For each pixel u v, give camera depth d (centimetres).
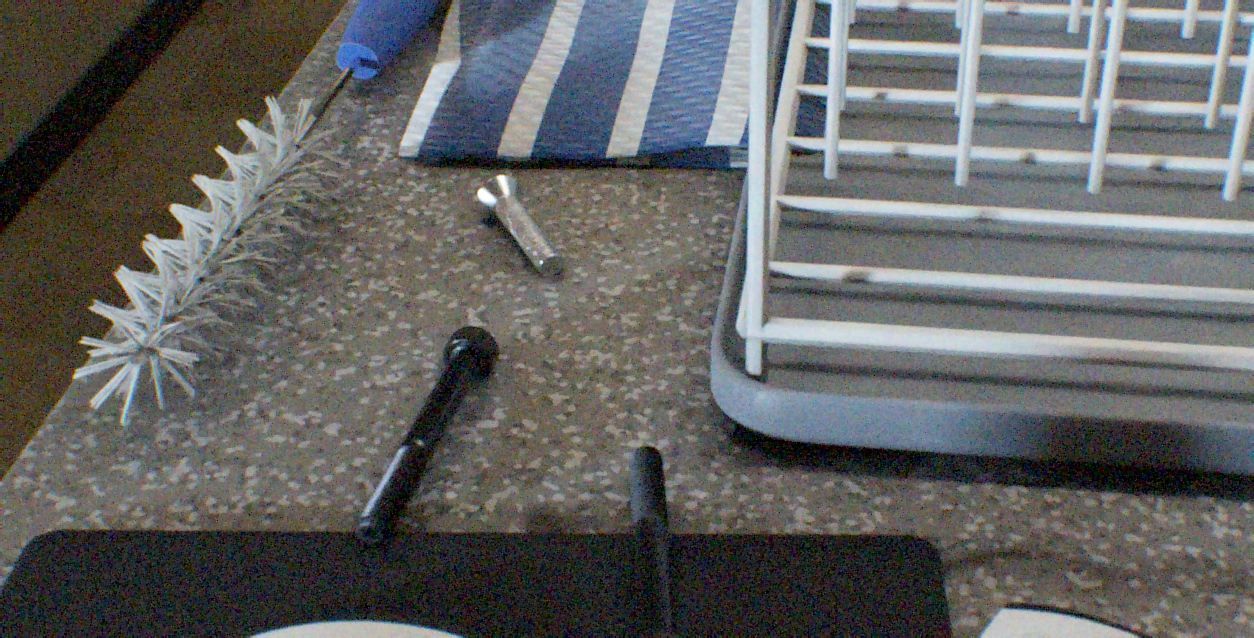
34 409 199.4
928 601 36.8
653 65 57.9
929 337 40.1
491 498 40.6
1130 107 49.6
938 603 36.7
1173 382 42.9
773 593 37.1
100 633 36.6
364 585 37.7
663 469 40.2
